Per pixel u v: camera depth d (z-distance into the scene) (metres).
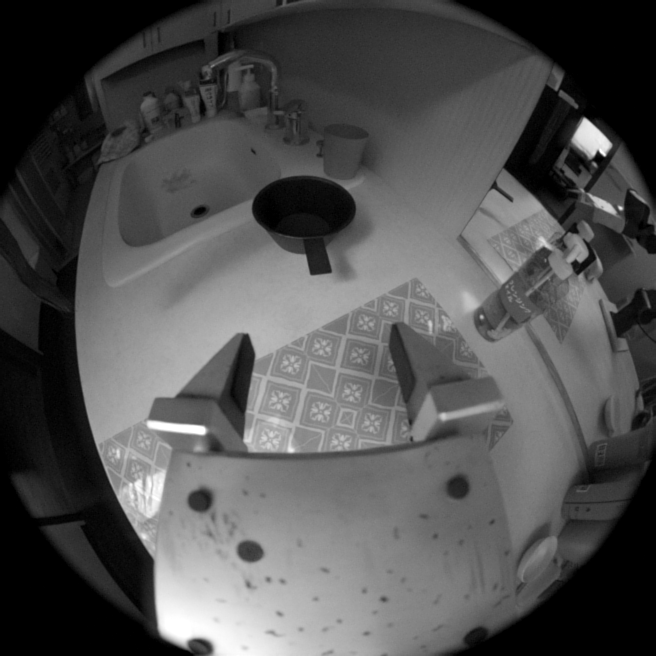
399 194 0.396
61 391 0.818
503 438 0.242
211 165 0.598
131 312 0.264
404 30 0.146
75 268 1.137
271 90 0.363
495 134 0.186
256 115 0.502
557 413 0.258
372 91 0.286
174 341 0.256
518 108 0.134
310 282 0.302
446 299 0.312
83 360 0.228
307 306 0.289
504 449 0.236
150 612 0.360
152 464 0.196
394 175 0.379
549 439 0.241
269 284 0.296
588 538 0.096
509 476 0.221
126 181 0.408
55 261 1.035
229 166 0.598
